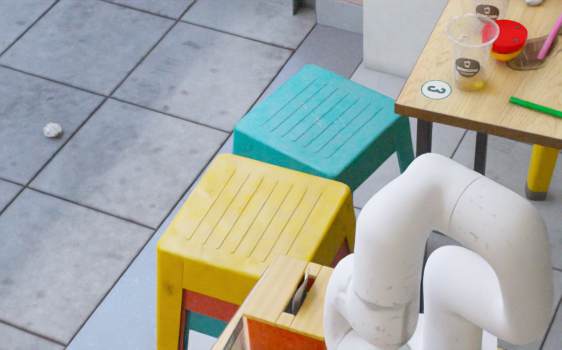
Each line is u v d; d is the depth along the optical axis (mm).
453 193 1345
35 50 3588
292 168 2530
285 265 1798
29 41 3622
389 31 3320
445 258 1530
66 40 3618
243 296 2148
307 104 2638
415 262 1340
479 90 2216
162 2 3741
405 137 2642
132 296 2851
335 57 3491
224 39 3582
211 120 3311
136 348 2735
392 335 1393
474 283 1501
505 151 3157
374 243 1318
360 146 2525
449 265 1523
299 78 2706
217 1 3729
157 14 3701
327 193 2254
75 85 3458
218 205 2246
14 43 3627
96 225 3033
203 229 2201
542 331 1482
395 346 1409
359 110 2614
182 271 2178
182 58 3524
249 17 3659
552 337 2698
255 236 2182
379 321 1383
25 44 3612
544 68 2253
